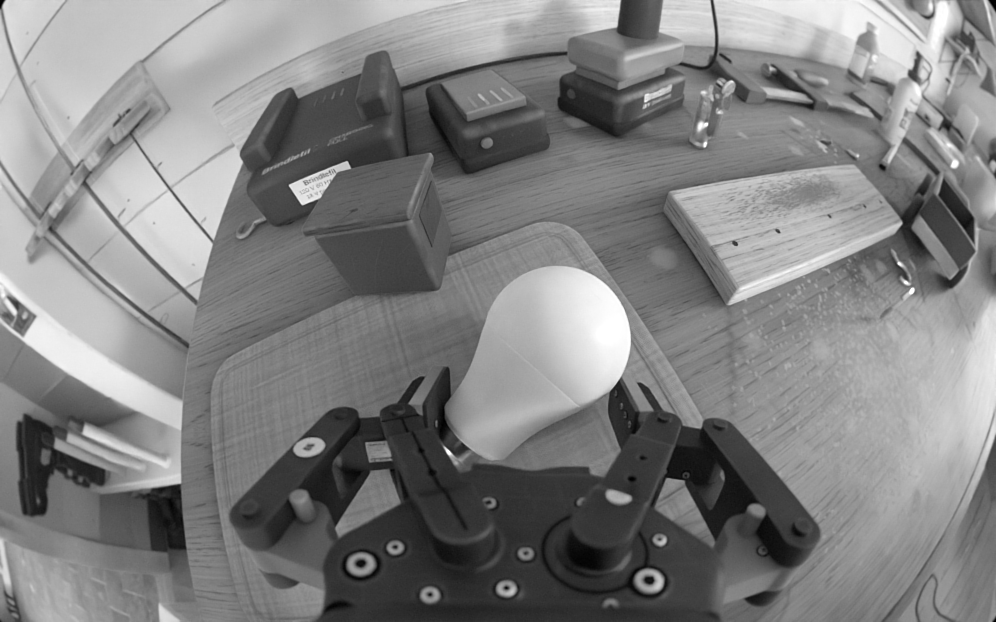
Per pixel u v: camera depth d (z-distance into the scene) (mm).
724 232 180
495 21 329
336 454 91
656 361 164
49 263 248
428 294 201
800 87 295
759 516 57
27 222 184
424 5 304
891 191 210
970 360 104
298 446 86
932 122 302
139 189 318
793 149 247
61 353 298
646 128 270
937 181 130
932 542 61
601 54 219
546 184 242
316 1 255
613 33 232
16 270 165
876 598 66
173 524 859
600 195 230
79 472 464
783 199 189
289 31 272
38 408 451
